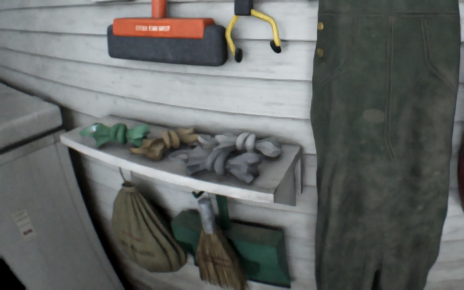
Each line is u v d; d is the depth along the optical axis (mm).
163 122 687
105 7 701
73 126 748
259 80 650
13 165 435
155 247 586
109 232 764
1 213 314
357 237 500
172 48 591
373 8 471
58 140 626
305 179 643
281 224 661
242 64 648
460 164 528
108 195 748
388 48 457
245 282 558
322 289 515
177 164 512
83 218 643
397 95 451
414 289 526
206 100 665
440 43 469
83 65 727
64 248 511
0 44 815
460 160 526
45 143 574
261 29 637
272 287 680
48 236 468
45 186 532
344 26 476
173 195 703
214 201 687
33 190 481
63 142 523
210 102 663
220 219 616
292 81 641
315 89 538
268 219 666
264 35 636
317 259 548
